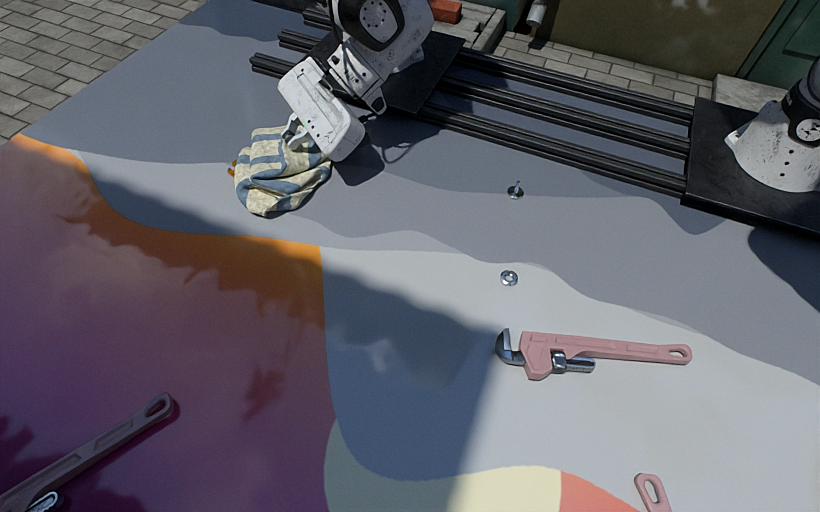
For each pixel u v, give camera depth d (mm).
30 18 2431
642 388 614
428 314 671
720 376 627
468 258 731
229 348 632
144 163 835
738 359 642
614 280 714
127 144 863
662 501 521
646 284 711
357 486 537
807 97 703
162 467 543
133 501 522
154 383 601
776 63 2139
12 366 609
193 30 1098
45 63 2202
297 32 1049
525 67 999
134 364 615
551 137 860
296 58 1041
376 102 795
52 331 640
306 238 745
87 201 779
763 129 781
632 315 679
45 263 704
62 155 841
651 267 730
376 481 540
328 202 792
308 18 1108
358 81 729
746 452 570
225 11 1153
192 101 942
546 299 691
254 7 1168
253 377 609
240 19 1133
